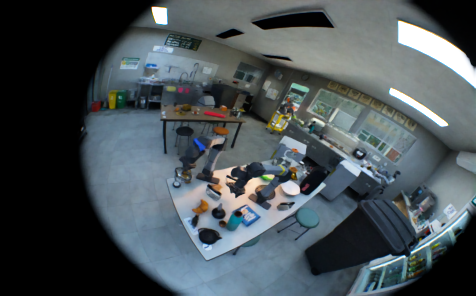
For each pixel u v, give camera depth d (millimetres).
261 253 1034
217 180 990
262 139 3843
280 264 949
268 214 906
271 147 3615
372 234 655
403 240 465
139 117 1942
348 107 3429
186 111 1848
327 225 1778
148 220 700
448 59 267
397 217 755
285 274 822
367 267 849
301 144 2378
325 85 3762
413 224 1088
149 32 1109
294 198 1190
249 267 807
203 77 3532
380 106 2839
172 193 665
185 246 722
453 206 681
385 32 572
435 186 1553
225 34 2057
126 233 357
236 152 2717
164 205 998
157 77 2358
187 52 2521
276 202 1059
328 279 793
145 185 1023
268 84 5230
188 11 786
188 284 312
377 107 2895
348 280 756
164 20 872
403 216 763
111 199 484
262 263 905
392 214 786
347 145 3538
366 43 934
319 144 3471
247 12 975
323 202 2322
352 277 804
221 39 2619
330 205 2301
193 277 426
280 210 981
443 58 310
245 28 1604
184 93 2986
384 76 1488
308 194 1286
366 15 482
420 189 1695
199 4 640
